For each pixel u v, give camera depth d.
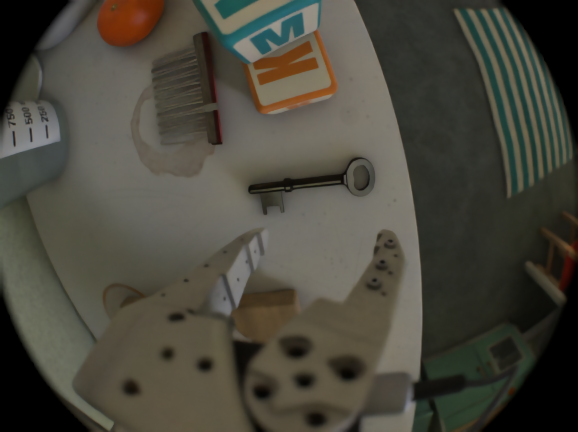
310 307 0.053
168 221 0.187
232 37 0.075
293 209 0.175
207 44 0.141
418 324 0.197
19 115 0.109
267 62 0.112
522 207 0.860
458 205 0.898
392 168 0.161
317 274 0.188
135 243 0.196
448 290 1.014
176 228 0.188
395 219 0.171
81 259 0.212
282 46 0.107
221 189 0.175
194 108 0.160
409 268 0.181
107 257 0.206
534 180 0.804
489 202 0.877
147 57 0.150
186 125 0.164
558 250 0.878
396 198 0.166
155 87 0.157
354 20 0.134
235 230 0.183
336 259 0.183
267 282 0.194
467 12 0.637
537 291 0.983
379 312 0.063
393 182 0.164
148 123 0.166
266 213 0.171
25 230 0.206
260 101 0.118
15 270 0.175
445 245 0.952
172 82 0.156
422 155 0.860
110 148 0.173
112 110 0.164
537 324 1.049
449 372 0.957
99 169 0.180
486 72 0.710
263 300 0.185
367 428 0.264
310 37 0.107
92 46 0.147
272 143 0.163
